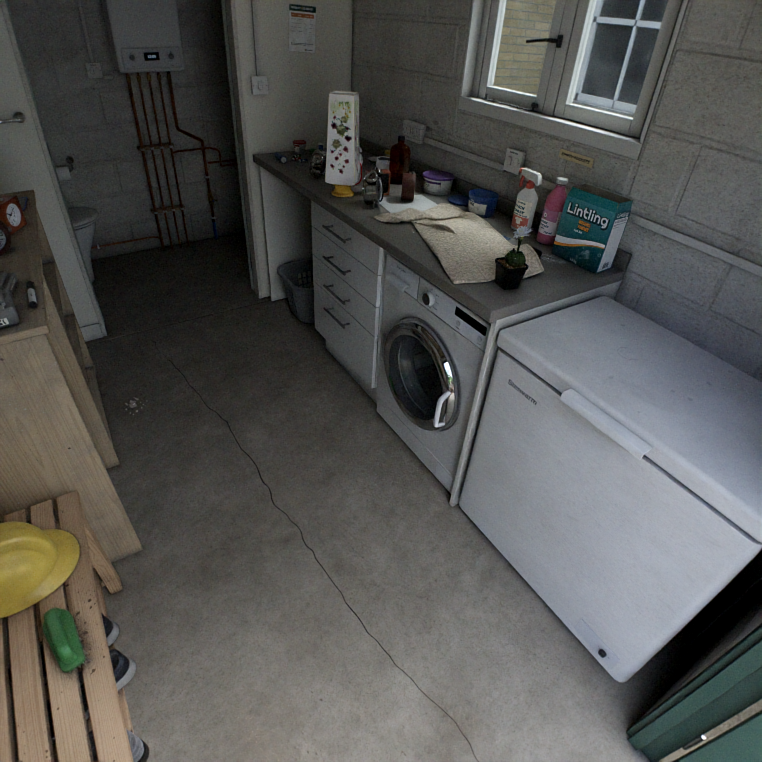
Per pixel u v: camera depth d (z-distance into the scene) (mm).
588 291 1556
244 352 2665
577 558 1372
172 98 3119
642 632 1232
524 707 1352
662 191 1430
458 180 2156
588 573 1350
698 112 1273
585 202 1511
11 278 1210
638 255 1564
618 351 1318
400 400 1981
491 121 1916
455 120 2087
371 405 2372
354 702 1344
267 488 1938
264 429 2201
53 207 2230
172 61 2828
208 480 1951
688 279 1446
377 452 2126
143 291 3149
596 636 1392
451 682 1400
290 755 1231
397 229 1779
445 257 1572
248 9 2199
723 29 1154
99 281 3233
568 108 1671
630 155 1479
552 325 1408
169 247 3717
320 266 2312
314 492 1935
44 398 1192
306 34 2396
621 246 1606
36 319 1113
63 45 2708
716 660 1017
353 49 2560
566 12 1553
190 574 1626
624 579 1237
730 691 969
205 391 2387
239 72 2334
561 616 1513
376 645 1476
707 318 1431
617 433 1083
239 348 2692
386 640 1490
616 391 1174
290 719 1300
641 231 1529
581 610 1421
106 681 954
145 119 3110
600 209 1478
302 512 1856
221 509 1845
